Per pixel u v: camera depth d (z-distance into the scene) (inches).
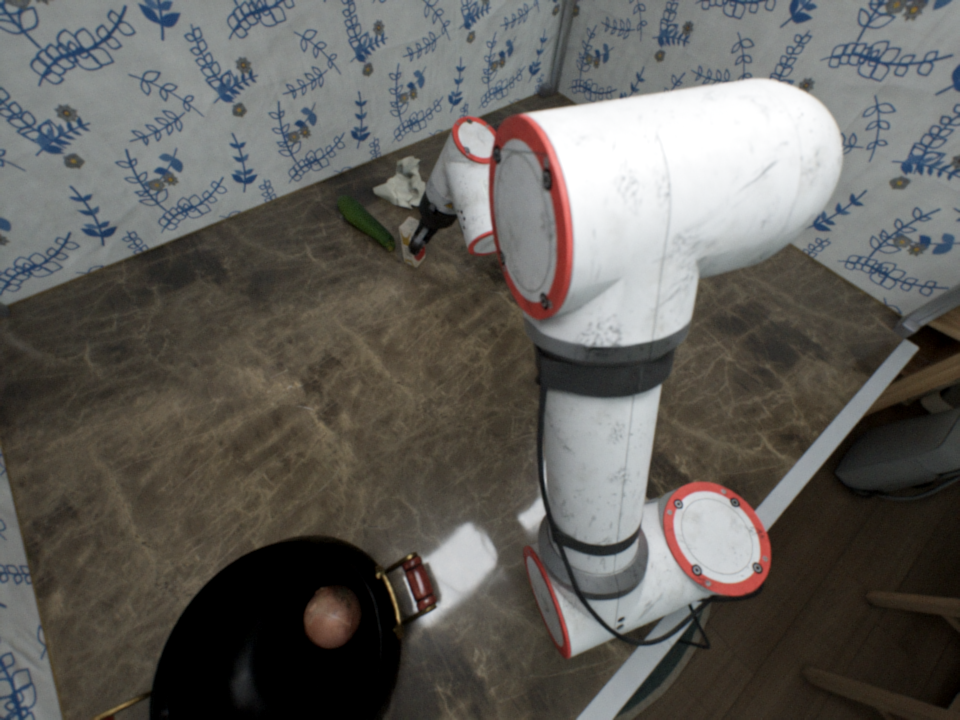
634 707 49.42
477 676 21.85
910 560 59.29
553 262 8.39
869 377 32.42
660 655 22.77
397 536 25.12
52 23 23.76
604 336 9.45
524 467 27.61
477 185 23.26
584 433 11.84
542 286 9.26
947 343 51.14
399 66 38.08
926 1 26.16
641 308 9.01
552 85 50.68
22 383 29.10
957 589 57.68
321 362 30.98
